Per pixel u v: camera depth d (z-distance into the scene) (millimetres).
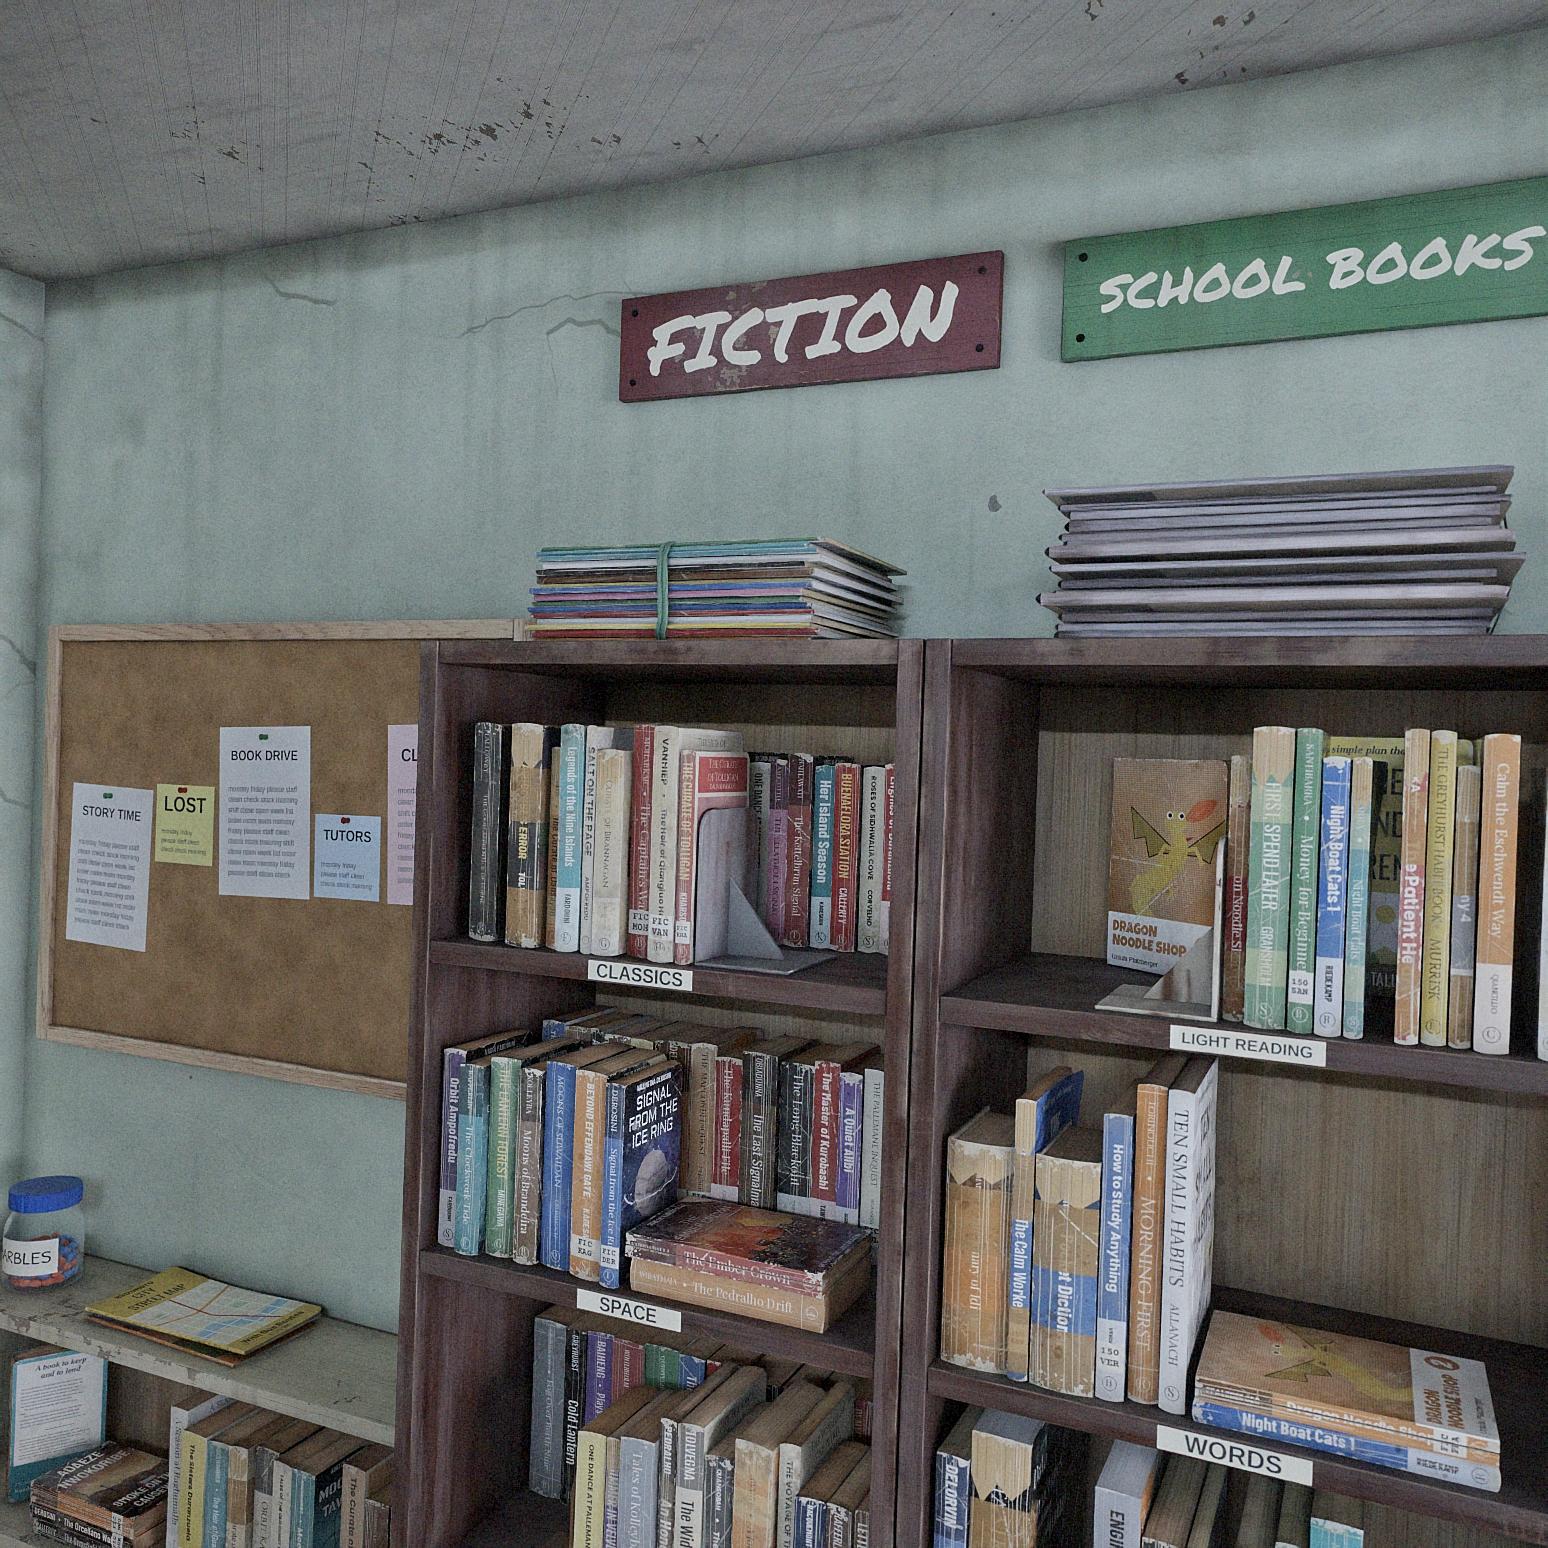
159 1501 1579
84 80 1276
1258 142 1197
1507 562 866
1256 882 932
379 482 1611
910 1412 1020
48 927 1815
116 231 1654
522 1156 1191
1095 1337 980
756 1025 1392
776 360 1377
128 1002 1762
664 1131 1206
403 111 1312
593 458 1485
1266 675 1015
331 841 1618
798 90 1243
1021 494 1284
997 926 1158
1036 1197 996
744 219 1409
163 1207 1754
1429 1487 875
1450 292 1120
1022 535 1283
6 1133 1847
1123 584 992
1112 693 1241
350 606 1629
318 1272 1644
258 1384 1458
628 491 1466
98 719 1788
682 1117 1297
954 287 1298
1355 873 905
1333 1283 1161
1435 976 892
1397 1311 1140
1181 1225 956
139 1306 1613
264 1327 1564
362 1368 1502
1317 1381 943
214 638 1691
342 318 1636
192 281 1740
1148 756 1227
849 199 1359
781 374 1375
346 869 1608
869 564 1212
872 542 1347
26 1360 1683
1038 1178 995
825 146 1354
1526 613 1108
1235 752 1196
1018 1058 1241
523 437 1524
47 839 1816
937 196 1320
